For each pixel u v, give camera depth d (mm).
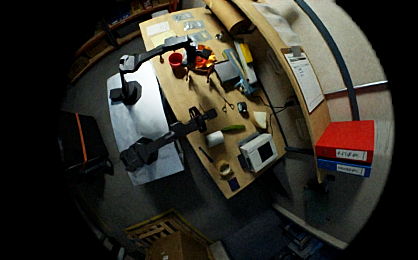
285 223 2398
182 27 738
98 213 929
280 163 1229
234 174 884
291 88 729
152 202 1398
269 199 2131
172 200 1513
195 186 1645
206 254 1254
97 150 927
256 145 792
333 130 453
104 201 1049
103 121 1157
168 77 724
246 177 919
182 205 1561
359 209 395
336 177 634
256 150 792
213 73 835
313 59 470
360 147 245
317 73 499
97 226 820
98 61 1014
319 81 515
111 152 1206
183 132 493
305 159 917
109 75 1155
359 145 255
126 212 1200
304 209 1225
